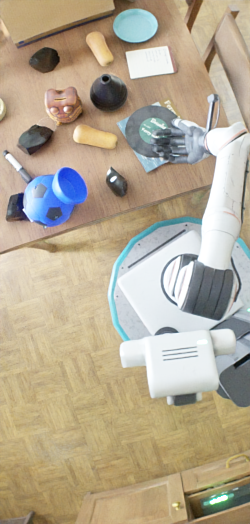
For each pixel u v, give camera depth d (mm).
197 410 1987
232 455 1963
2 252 1327
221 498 1573
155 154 1307
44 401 2015
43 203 1169
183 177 1309
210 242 837
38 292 2053
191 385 616
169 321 1365
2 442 2006
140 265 1386
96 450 1989
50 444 1998
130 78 1338
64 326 2037
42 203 1169
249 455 1819
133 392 2004
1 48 1365
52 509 1971
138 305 1372
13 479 1990
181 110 1324
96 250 2057
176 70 1335
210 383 616
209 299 791
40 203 1169
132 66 1333
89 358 2023
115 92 1226
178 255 1377
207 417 1983
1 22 1374
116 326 1773
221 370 885
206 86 1328
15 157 1332
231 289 791
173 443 1979
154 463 1974
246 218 2043
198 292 791
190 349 649
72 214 1312
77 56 1351
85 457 1988
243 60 1226
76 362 2023
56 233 1313
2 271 2066
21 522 1827
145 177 1313
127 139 1313
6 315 2051
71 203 1174
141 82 1336
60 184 1186
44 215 1185
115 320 1773
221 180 920
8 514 1975
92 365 2020
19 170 1309
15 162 1312
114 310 1775
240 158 972
